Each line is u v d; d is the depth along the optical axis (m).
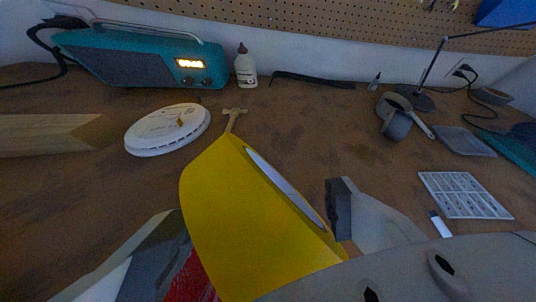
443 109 0.625
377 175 0.352
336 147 0.389
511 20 0.507
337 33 0.499
